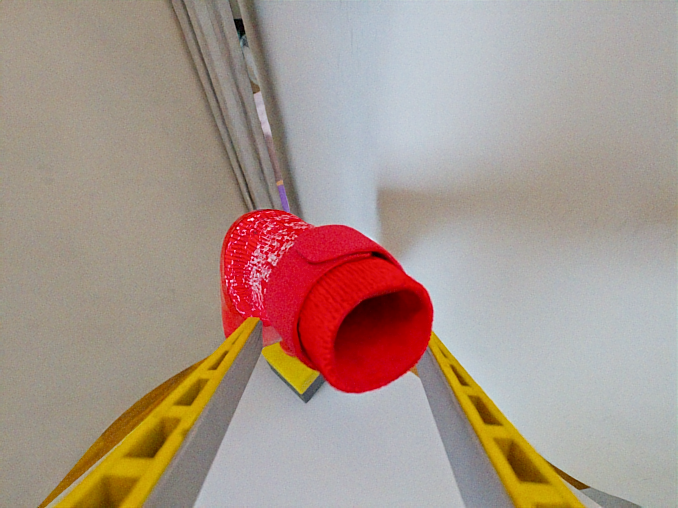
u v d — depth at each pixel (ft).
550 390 0.746
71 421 0.973
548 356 0.705
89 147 0.665
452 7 0.431
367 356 0.269
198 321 1.133
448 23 0.445
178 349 1.159
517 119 0.477
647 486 0.729
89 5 0.608
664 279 0.451
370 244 0.251
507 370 0.861
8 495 0.855
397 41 0.494
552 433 0.822
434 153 0.588
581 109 0.428
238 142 0.834
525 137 0.488
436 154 0.587
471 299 0.800
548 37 0.398
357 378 0.235
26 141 0.591
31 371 0.831
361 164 0.786
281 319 0.243
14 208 0.634
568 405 0.724
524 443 0.170
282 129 0.938
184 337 1.138
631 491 0.781
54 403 0.913
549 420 0.802
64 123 0.618
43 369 0.853
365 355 0.270
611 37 0.369
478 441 0.173
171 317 1.046
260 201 0.983
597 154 0.448
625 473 0.729
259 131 0.869
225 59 0.733
